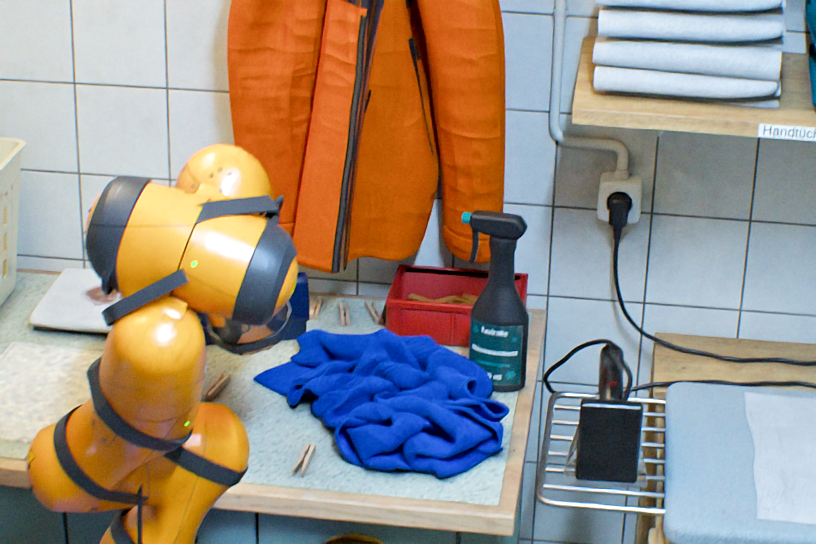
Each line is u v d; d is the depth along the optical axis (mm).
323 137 2441
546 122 2561
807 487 2188
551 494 2814
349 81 2395
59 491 1867
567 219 2618
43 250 2762
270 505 2156
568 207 2610
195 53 2592
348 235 2474
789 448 2281
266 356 2499
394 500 2145
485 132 2435
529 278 2665
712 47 2197
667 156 2556
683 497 2163
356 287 2712
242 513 2207
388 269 2692
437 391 2290
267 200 1747
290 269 1706
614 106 2203
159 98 2629
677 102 2226
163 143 2658
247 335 2054
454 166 2489
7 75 2648
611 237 2620
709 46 2200
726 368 2550
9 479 2197
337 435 2224
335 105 2417
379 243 2536
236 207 1716
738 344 2626
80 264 2763
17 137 2688
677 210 2588
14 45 2626
